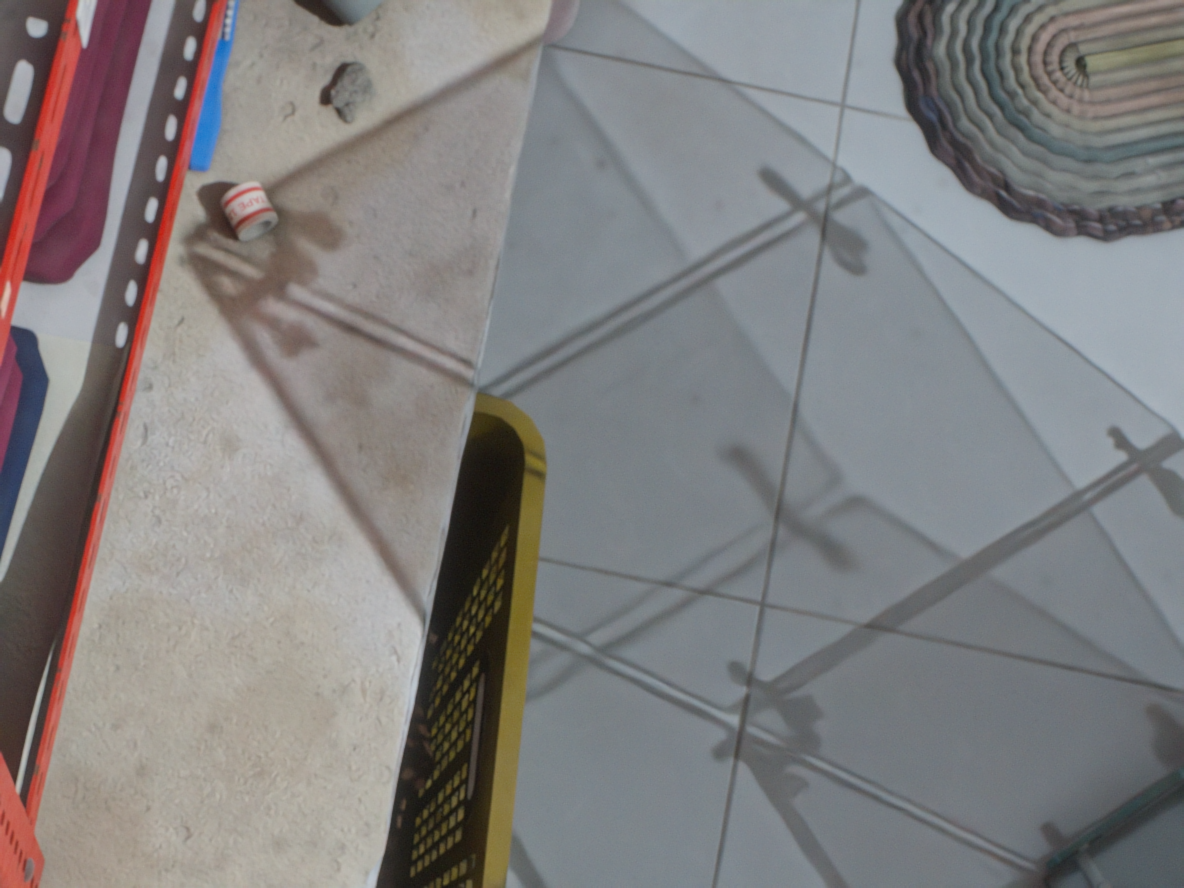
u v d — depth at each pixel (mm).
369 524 1626
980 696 2040
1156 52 2137
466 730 1819
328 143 1674
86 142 1554
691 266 2107
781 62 2143
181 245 1660
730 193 2119
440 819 1878
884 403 2086
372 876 1592
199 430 1636
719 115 2133
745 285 2104
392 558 1622
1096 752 2032
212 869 1584
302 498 1629
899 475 2074
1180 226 2111
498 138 1676
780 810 2022
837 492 2071
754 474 2073
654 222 2114
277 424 1638
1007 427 2083
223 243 1660
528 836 2017
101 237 1580
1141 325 2101
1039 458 2078
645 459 2075
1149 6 2146
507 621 1716
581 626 2049
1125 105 2128
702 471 2073
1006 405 2086
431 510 1628
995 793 2025
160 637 1611
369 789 1594
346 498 1629
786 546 2062
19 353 1560
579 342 2093
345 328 1650
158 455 1633
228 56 1681
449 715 1902
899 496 2071
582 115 2131
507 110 1680
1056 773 2029
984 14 2143
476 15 1693
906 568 2060
